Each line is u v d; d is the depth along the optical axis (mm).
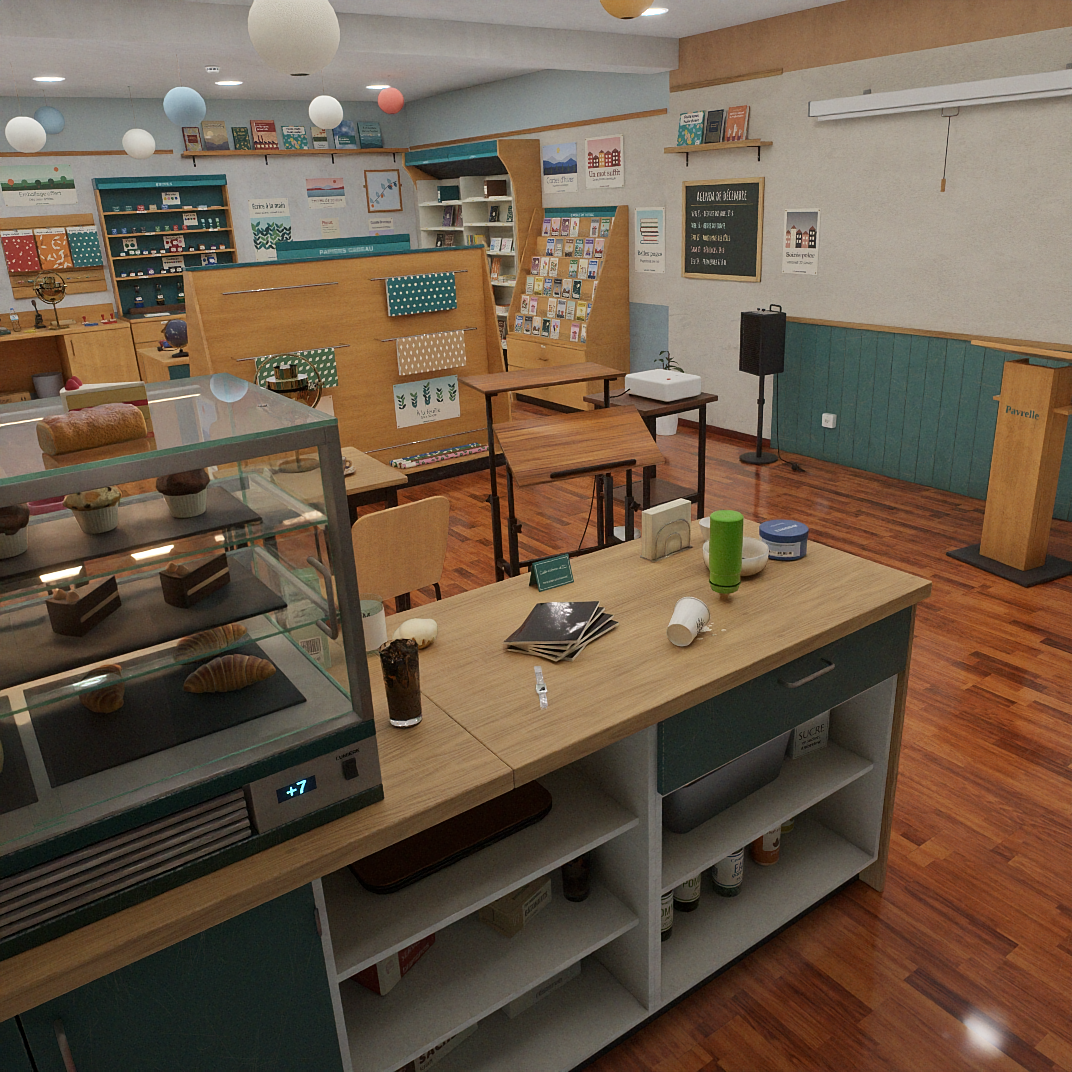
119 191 8435
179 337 6680
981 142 4916
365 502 3744
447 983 1781
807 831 2518
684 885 2218
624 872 1930
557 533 5169
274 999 1364
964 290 5195
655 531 2296
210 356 5358
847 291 5838
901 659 2179
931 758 3006
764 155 6117
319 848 1333
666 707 1685
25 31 4287
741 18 5816
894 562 4571
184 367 6689
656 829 1829
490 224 8485
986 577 4351
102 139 8257
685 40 6438
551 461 3306
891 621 2106
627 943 1991
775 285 6302
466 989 1765
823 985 2169
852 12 5349
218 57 6383
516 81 8140
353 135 9527
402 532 3175
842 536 4938
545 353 7929
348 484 3692
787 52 5778
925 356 5481
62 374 8547
